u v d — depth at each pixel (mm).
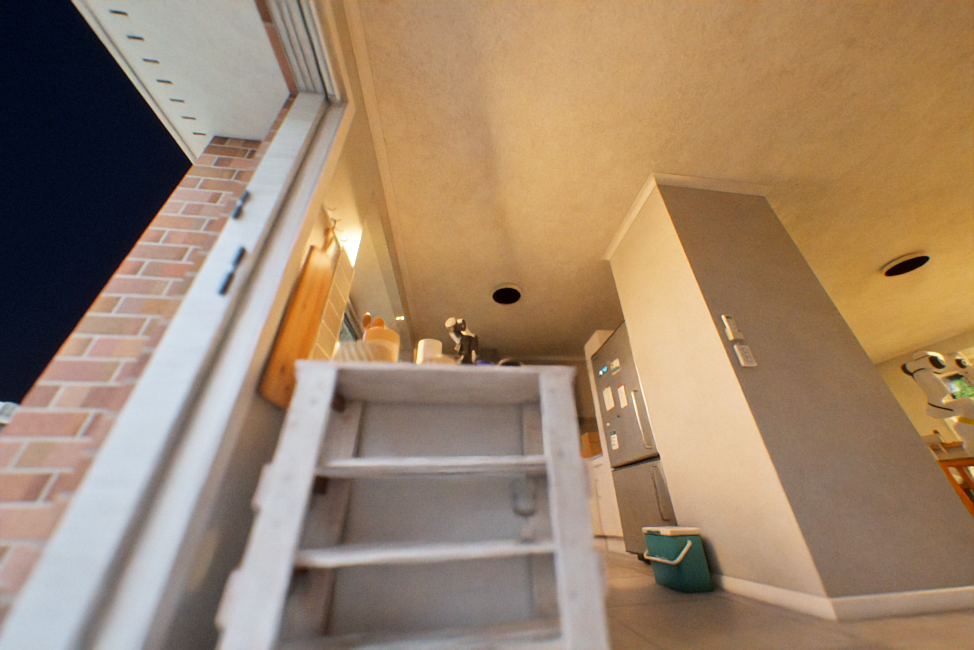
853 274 3304
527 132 1964
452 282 3208
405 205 2397
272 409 985
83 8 1210
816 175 2287
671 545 1620
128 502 643
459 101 1805
